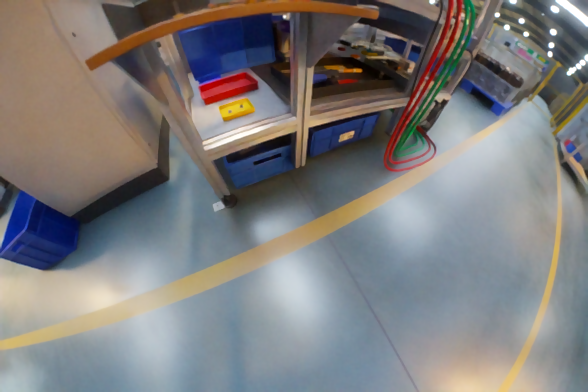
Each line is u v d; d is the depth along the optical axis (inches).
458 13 6.36
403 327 16.03
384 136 32.92
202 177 27.50
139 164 21.63
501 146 35.54
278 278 19.69
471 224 22.42
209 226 23.05
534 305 13.08
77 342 12.06
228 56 22.87
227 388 12.92
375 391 12.41
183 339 15.47
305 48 11.13
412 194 25.57
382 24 18.90
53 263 17.31
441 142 33.18
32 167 9.99
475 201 24.78
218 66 23.55
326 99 19.25
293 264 20.55
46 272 16.49
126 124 16.97
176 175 27.91
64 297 15.15
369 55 32.05
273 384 13.45
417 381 12.27
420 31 14.90
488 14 10.07
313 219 23.57
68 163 13.90
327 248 21.51
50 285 15.47
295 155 22.44
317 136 25.53
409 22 15.88
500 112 46.47
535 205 23.94
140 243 21.41
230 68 24.80
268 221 23.46
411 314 16.72
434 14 10.15
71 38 6.10
